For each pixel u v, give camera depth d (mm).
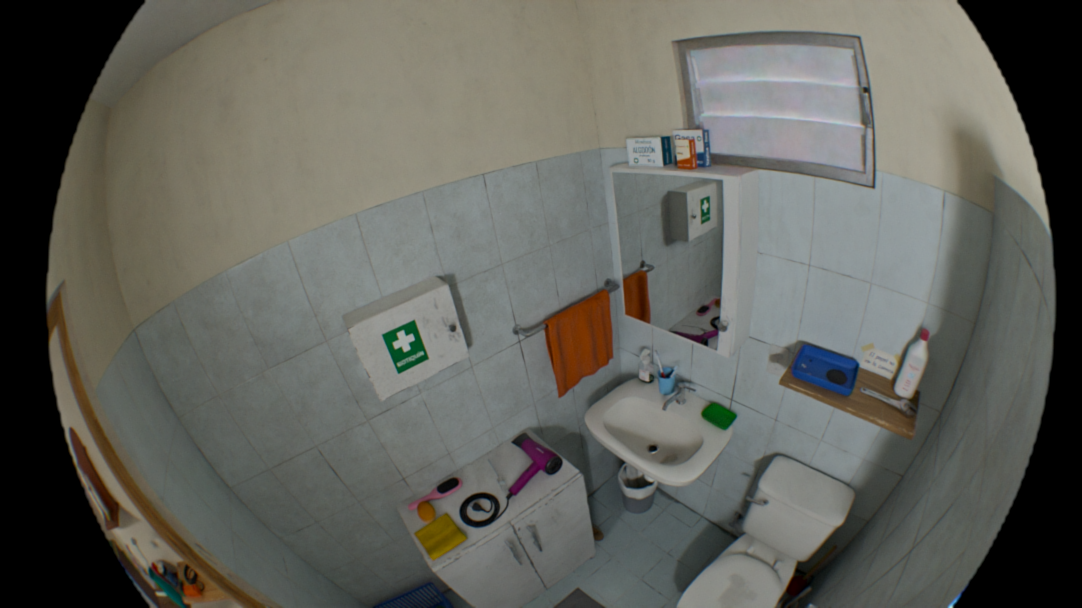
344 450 994
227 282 676
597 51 1112
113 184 307
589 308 1390
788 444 1098
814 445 1000
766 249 957
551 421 1560
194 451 611
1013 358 145
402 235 969
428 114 909
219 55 455
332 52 678
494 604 1159
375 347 892
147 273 486
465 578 1000
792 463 1055
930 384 581
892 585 261
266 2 470
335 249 858
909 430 537
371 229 908
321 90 702
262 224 710
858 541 770
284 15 536
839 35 503
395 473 1134
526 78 1055
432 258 1044
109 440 199
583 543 1409
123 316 409
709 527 1586
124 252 405
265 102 614
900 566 291
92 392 170
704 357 1314
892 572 311
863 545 678
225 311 686
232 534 567
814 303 881
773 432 1145
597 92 1205
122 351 370
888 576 317
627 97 1118
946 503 248
